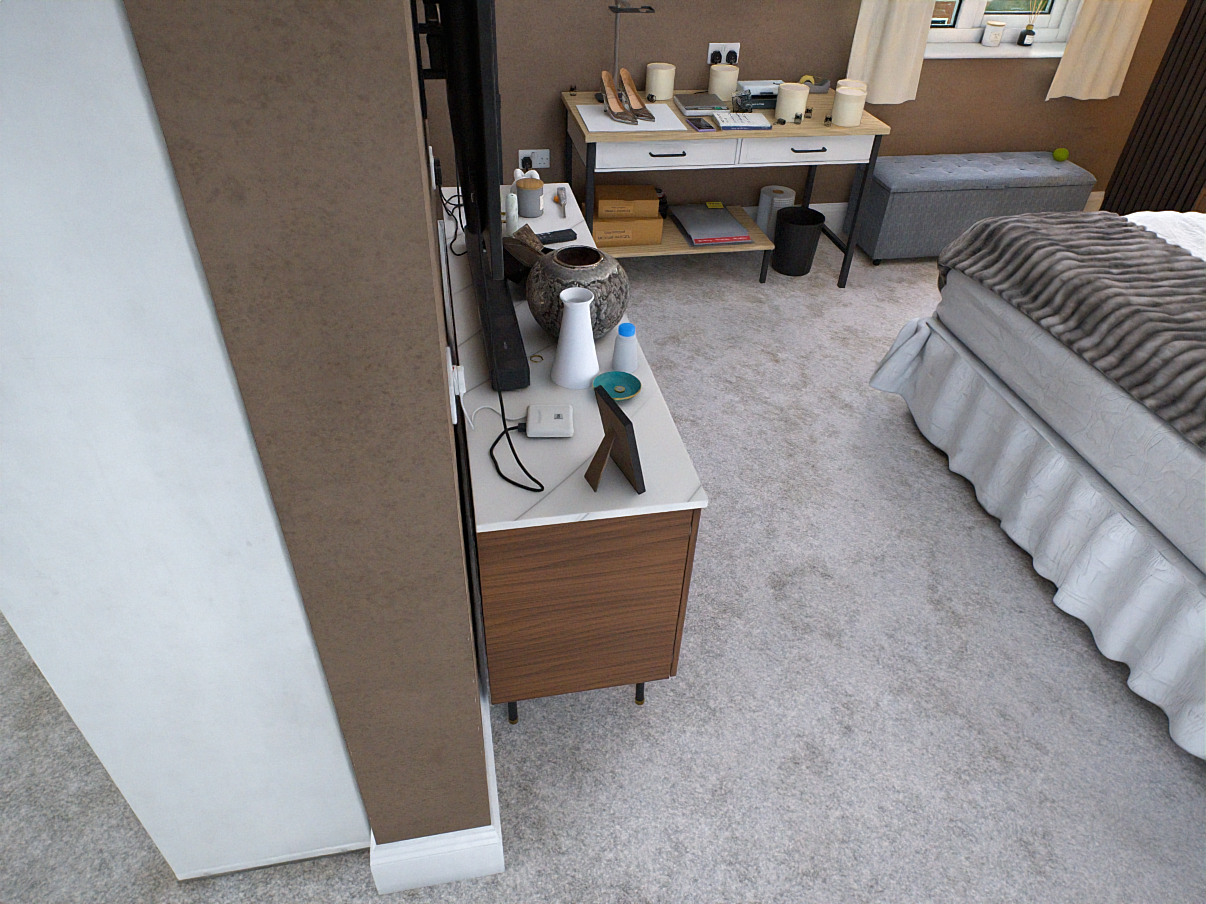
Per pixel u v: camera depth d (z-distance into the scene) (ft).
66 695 4.040
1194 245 8.498
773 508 8.480
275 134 2.384
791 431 9.562
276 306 2.717
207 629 3.946
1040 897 5.479
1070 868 5.640
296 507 3.265
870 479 8.913
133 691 4.117
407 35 2.405
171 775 4.612
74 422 3.116
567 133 12.005
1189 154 13.069
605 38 11.520
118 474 3.300
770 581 7.666
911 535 8.232
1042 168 12.878
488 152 4.327
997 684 6.834
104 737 4.294
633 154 10.604
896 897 5.446
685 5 11.456
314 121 2.383
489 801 5.297
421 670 4.065
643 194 11.809
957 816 5.908
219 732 4.456
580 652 5.755
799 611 7.387
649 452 5.357
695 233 12.120
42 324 2.855
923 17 11.874
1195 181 13.039
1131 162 14.203
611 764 6.133
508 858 5.557
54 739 6.131
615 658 5.881
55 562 3.514
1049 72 13.151
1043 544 7.571
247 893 5.319
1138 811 5.988
